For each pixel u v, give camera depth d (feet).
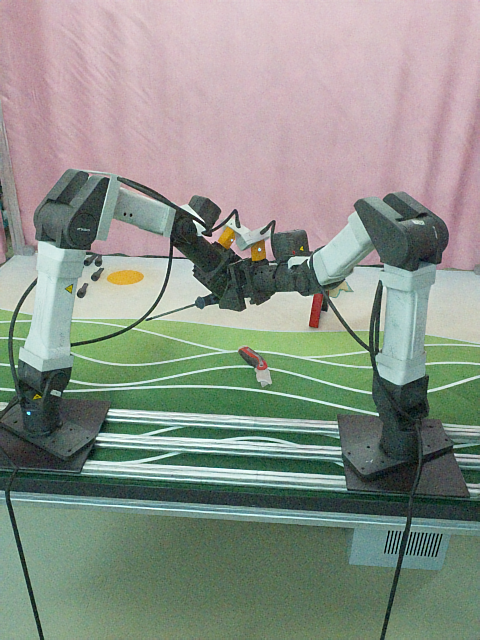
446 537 4.938
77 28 5.042
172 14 4.930
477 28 4.851
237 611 4.756
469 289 5.430
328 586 4.983
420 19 4.850
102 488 3.100
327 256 3.222
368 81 5.113
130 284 5.388
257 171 5.600
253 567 5.142
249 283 3.784
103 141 5.500
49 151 5.590
